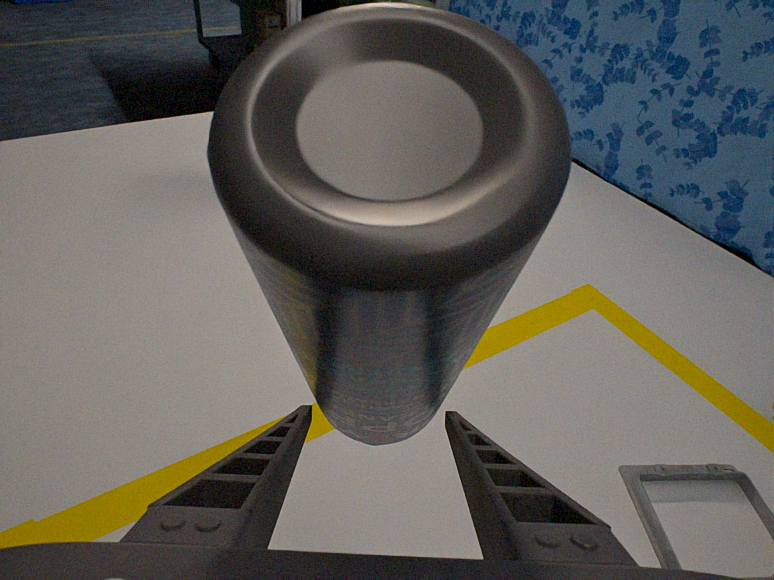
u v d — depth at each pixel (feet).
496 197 0.193
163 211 2.073
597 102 2.567
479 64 0.230
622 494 1.265
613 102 2.482
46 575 0.220
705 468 1.333
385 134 0.220
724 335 1.754
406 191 0.207
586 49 2.511
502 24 2.912
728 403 1.518
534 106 0.213
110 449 1.252
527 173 0.198
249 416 1.357
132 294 1.683
